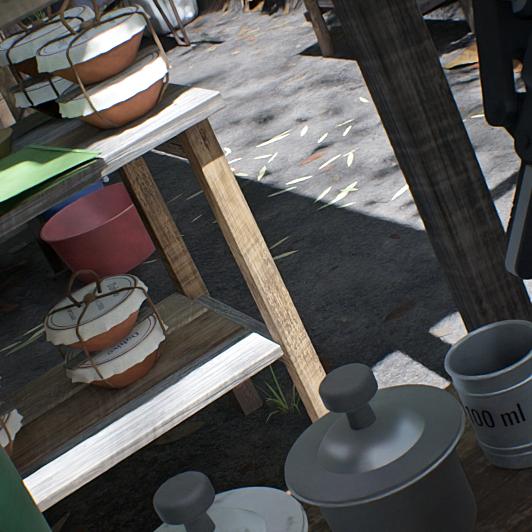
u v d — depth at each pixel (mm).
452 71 4093
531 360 664
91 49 1994
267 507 630
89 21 2069
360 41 743
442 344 2621
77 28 2130
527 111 422
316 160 3878
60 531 2581
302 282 3157
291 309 2197
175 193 4140
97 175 1980
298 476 644
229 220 2117
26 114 4360
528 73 413
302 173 3828
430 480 623
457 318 2690
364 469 623
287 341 2205
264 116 4480
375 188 3496
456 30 4461
